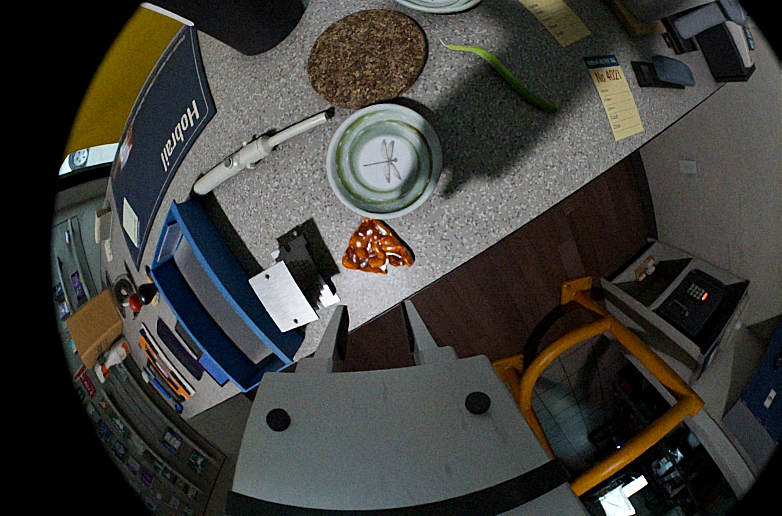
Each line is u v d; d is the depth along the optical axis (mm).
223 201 184
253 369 247
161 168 147
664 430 376
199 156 161
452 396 50
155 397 521
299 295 173
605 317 1019
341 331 94
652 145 866
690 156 641
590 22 148
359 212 183
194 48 99
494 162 202
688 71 124
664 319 854
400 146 183
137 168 131
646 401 1299
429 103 180
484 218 218
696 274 887
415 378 55
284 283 168
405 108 160
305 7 125
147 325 221
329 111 173
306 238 209
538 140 197
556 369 1596
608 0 124
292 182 190
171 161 149
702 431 368
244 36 95
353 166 184
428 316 1313
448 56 166
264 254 209
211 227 184
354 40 141
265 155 168
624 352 1165
